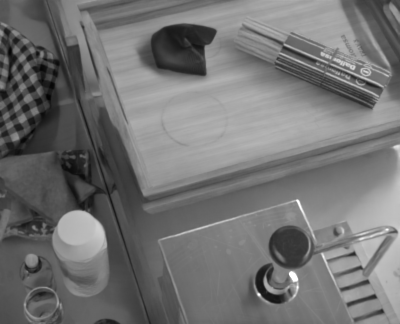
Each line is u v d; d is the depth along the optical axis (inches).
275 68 41.58
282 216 32.51
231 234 31.95
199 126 39.56
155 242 39.54
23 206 39.51
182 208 40.64
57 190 39.61
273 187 41.60
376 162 42.79
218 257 31.38
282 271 28.27
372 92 39.57
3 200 29.99
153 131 39.25
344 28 43.53
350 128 40.00
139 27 42.76
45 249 39.01
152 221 40.15
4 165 39.74
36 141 42.28
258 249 31.66
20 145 41.75
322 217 40.82
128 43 42.13
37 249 38.98
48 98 43.03
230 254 31.48
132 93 40.41
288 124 39.92
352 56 40.75
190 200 38.21
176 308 32.91
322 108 40.57
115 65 41.30
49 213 39.24
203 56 41.75
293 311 30.36
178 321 33.30
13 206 39.15
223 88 40.90
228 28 43.08
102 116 43.37
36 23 46.58
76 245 32.91
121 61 41.47
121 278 38.42
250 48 41.65
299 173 42.15
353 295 38.23
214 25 43.14
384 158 42.96
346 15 44.04
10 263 38.52
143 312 37.24
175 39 41.50
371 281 38.67
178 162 38.37
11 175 39.36
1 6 47.10
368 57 42.53
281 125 39.87
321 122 40.10
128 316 37.43
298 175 42.08
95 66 40.36
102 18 41.99
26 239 39.24
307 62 40.34
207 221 40.32
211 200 40.98
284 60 40.72
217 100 40.47
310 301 30.62
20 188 39.41
